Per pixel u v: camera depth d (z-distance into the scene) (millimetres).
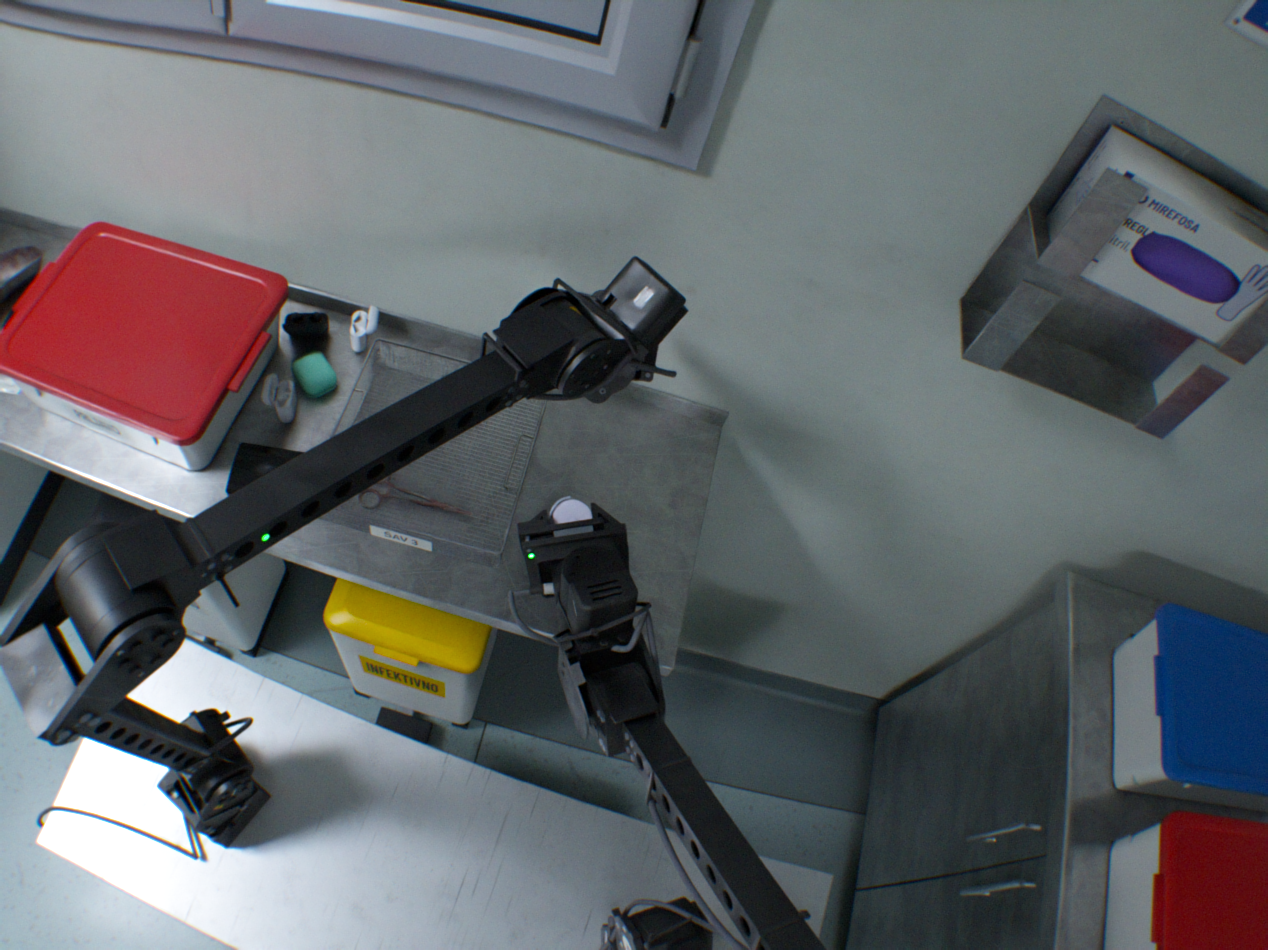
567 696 772
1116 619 1211
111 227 976
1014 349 807
